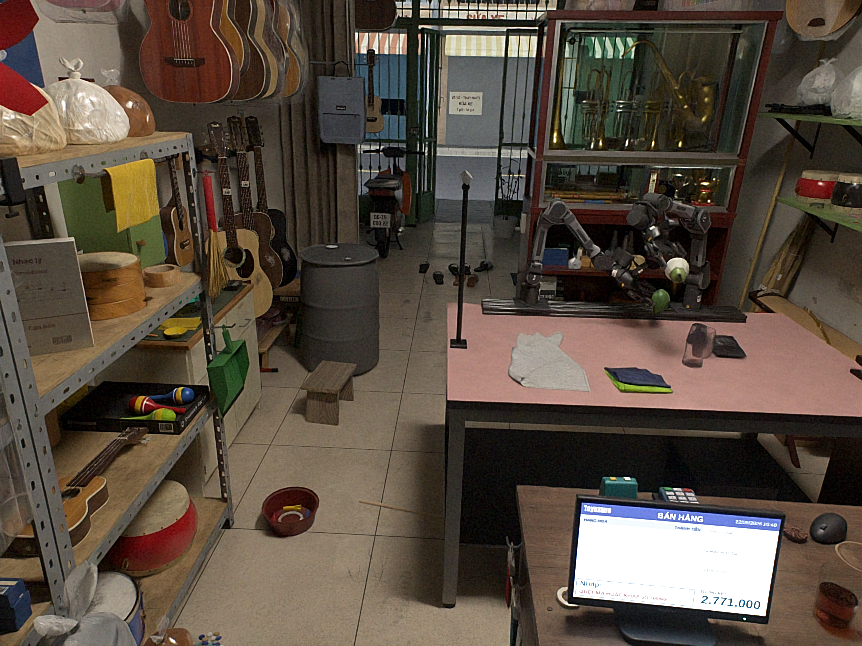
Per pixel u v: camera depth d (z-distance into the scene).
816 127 3.552
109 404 2.164
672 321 2.477
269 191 4.616
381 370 3.830
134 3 2.659
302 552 2.347
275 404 3.400
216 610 2.091
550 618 1.163
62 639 1.207
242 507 2.584
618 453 2.607
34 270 1.405
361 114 4.496
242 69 2.664
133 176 1.504
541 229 2.401
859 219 2.815
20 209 2.013
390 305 4.950
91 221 2.230
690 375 2.015
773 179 3.988
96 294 1.654
